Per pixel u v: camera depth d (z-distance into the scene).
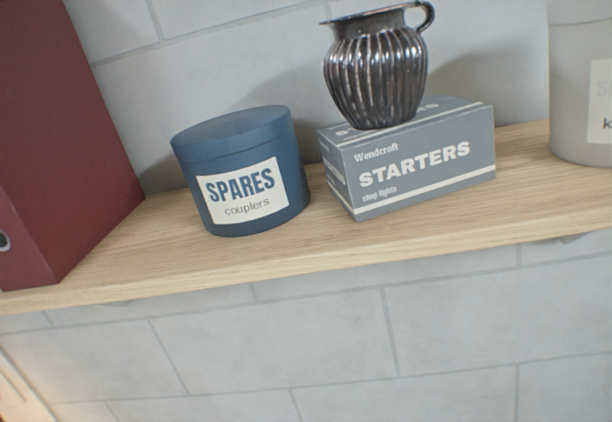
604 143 0.325
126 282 0.353
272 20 0.456
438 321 0.632
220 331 0.681
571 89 0.329
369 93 0.324
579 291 0.586
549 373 0.665
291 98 0.494
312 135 0.513
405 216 0.342
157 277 0.348
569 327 0.617
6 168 0.343
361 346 0.669
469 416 0.728
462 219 0.317
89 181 0.449
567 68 0.326
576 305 0.597
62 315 0.699
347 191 0.344
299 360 0.696
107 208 0.473
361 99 0.330
